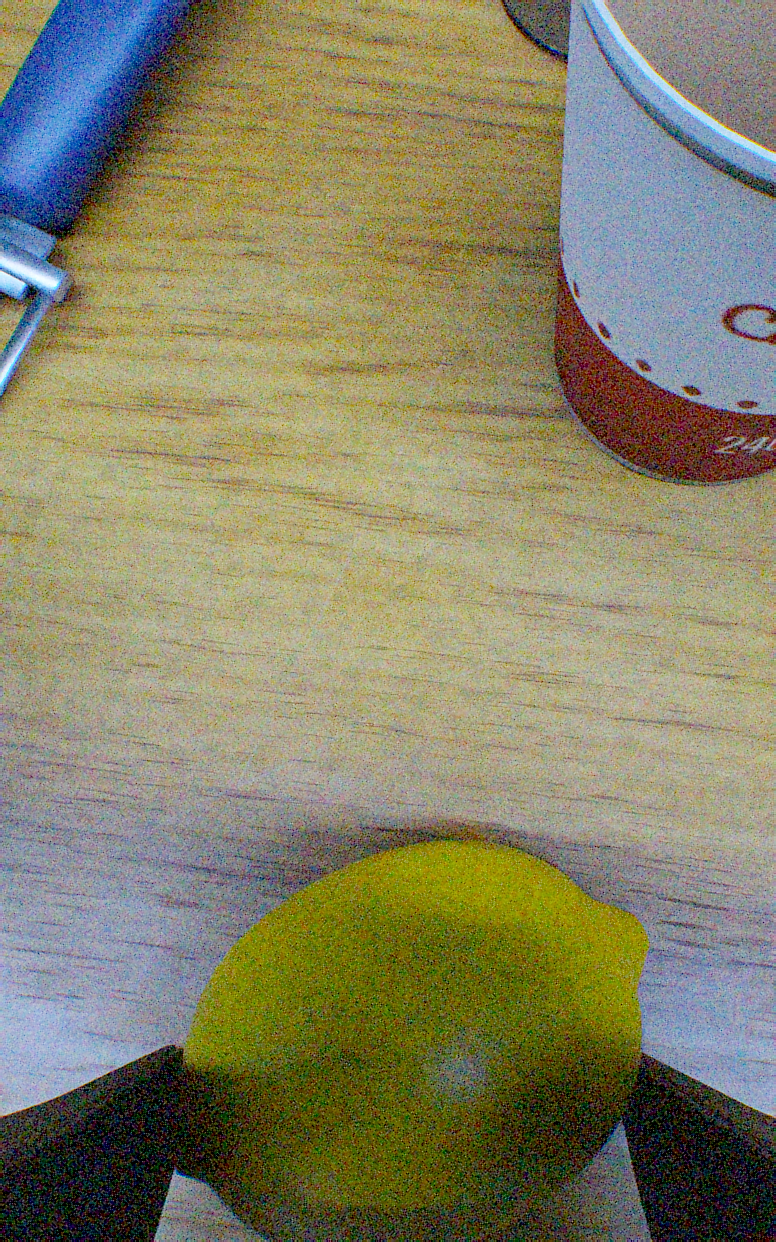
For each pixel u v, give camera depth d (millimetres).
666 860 168
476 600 181
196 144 209
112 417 194
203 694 179
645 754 173
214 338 197
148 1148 126
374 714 177
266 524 187
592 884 168
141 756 177
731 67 160
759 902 166
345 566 184
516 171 204
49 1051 165
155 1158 129
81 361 197
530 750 174
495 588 182
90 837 174
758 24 153
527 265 198
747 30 154
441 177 204
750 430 155
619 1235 154
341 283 199
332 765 175
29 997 167
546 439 188
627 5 139
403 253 200
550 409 190
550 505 185
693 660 177
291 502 188
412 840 171
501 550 183
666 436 165
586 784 172
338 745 176
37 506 190
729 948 164
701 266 118
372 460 189
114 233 204
